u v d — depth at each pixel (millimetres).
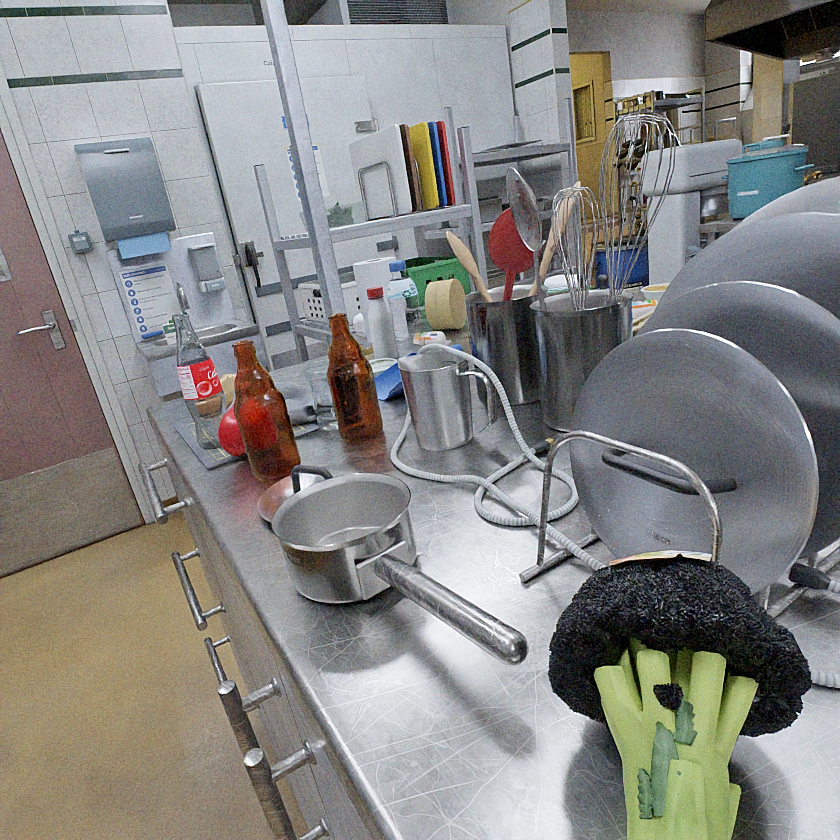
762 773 290
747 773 291
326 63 3327
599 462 474
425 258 2498
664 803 231
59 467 2454
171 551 2421
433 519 585
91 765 1440
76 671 1792
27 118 2131
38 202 2201
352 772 333
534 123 3990
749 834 264
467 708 360
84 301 2368
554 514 545
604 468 470
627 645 315
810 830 260
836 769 284
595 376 462
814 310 372
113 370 2484
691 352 386
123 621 2005
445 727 350
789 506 342
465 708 361
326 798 520
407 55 3571
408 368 778
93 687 1711
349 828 437
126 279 2417
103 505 2582
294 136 1652
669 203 3083
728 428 373
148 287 2468
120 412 2526
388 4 3795
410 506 619
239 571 554
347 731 358
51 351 2345
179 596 2097
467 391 733
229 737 1460
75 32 2146
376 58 3474
